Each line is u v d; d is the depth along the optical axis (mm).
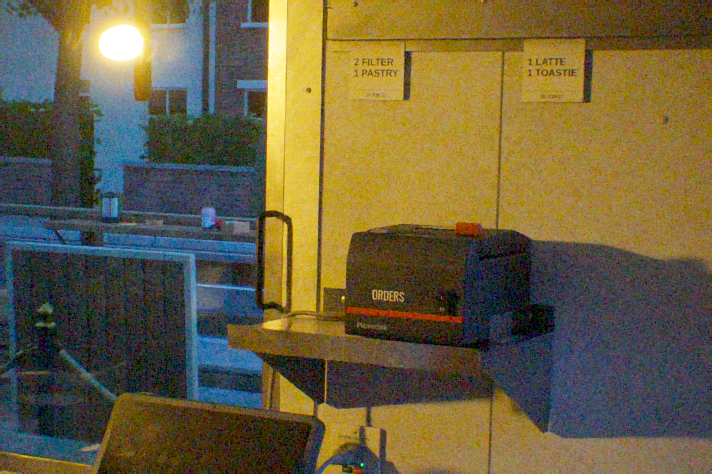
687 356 1566
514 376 1539
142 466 1561
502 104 1647
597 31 1567
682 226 1559
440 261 1478
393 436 1740
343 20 1711
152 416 1585
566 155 1615
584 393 1623
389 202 1723
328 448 1784
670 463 1583
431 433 1716
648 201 1575
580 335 1621
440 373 1706
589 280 1612
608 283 1602
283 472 1487
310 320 1674
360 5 1718
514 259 1576
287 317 1708
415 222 1708
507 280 1562
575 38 1595
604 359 1610
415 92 1697
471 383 1688
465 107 1669
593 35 1571
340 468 1770
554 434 1643
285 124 1782
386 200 1724
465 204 1676
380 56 1709
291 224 1787
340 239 1757
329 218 1762
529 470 1661
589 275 1611
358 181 1740
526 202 1641
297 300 1787
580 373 1624
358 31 1703
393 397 1737
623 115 1582
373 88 1716
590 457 1625
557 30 1588
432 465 1718
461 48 1661
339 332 1581
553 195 1625
